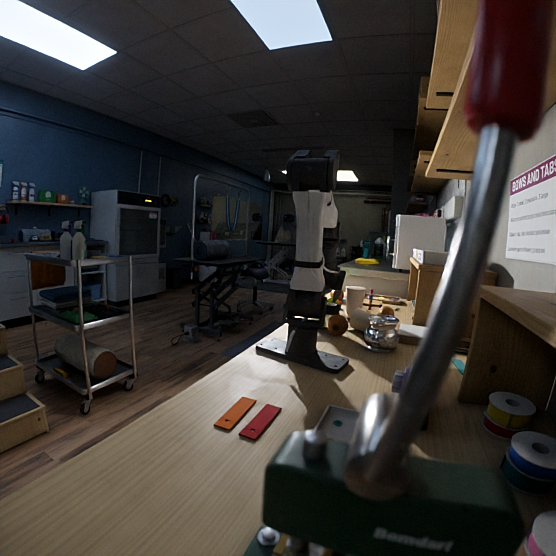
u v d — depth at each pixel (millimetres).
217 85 2973
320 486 115
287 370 562
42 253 1652
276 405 435
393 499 103
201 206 6063
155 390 1826
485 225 73
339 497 112
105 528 192
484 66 65
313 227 569
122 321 3174
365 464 98
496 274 736
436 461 121
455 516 93
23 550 148
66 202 3247
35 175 2899
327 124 4021
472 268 76
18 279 2520
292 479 120
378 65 2337
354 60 2313
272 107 3558
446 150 801
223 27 1943
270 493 126
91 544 173
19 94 2479
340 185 8673
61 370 1562
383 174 6799
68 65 2262
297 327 603
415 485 107
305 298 609
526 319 236
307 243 578
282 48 2208
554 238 426
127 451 297
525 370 389
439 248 1288
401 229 1349
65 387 1668
